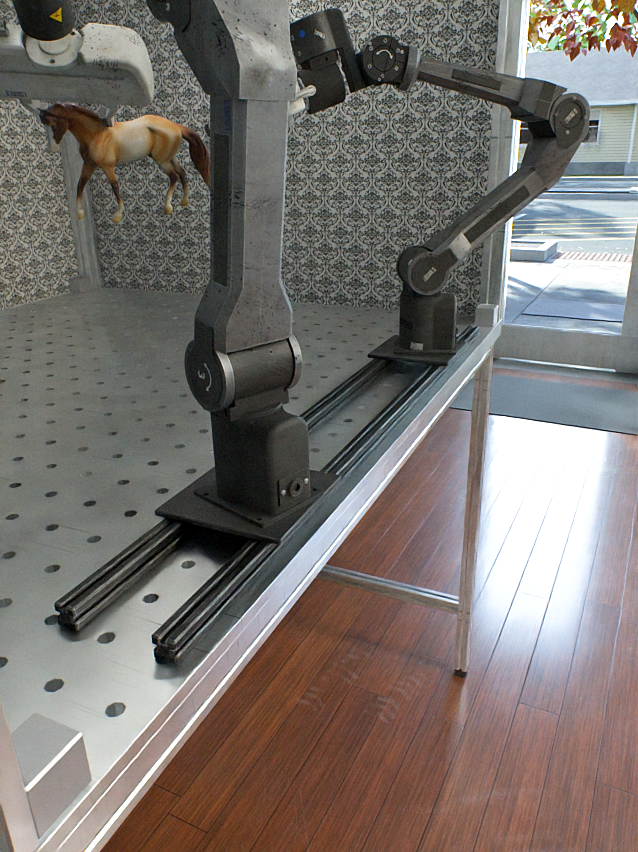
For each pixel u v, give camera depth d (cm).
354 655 174.2
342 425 84.1
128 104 79.1
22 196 153.5
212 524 57.2
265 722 154.2
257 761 144.3
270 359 56.1
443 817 131.3
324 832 128.9
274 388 58.1
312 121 137.3
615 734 148.9
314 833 128.7
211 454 77.3
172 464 74.5
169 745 45.4
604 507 242.8
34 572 55.6
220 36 44.3
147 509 65.1
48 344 123.5
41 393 97.8
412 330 102.9
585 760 142.8
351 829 129.3
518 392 357.4
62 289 168.2
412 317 102.2
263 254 51.9
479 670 168.2
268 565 55.5
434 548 220.2
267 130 47.7
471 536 151.7
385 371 104.3
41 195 158.3
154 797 136.6
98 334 129.6
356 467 71.8
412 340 103.5
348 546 222.3
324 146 138.1
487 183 123.8
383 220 138.3
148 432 83.2
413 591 163.8
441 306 101.5
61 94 77.3
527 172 96.8
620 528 229.3
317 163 140.0
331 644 178.2
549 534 226.7
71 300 161.0
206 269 160.5
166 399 94.3
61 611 48.3
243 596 52.0
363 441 74.2
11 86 76.0
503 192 97.4
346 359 111.1
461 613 159.3
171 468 73.5
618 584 200.0
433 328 102.8
